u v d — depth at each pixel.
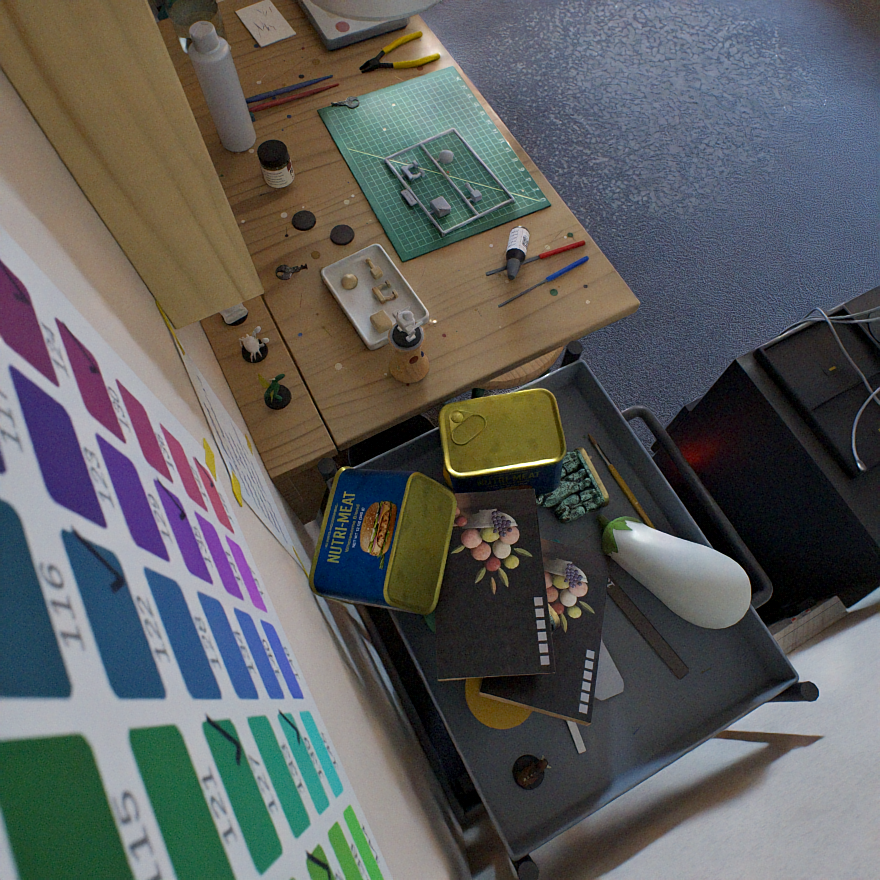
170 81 0.340
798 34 2.116
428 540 0.592
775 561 1.214
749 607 0.655
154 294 0.464
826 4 2.180
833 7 2.175
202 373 0.552
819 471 0.998
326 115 0.933
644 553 0.658
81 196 0.360
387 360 0.785
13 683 0.093
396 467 0.758
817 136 1.939
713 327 1.675
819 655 0.910
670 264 1.749
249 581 0.309
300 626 0.411
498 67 2.030
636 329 1.670
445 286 0.826
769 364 1.042
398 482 0.570
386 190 0.881
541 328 0.805
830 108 1.986
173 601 0.184
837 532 1.021
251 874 0.143
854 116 1.975
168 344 0.429
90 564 0.140
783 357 1.058
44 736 0.094
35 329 0.177
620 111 1.964
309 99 0.949
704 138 1.927
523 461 0.650
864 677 0.701
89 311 0.252
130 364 0.281
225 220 0.438
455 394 0.781
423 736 1.222
